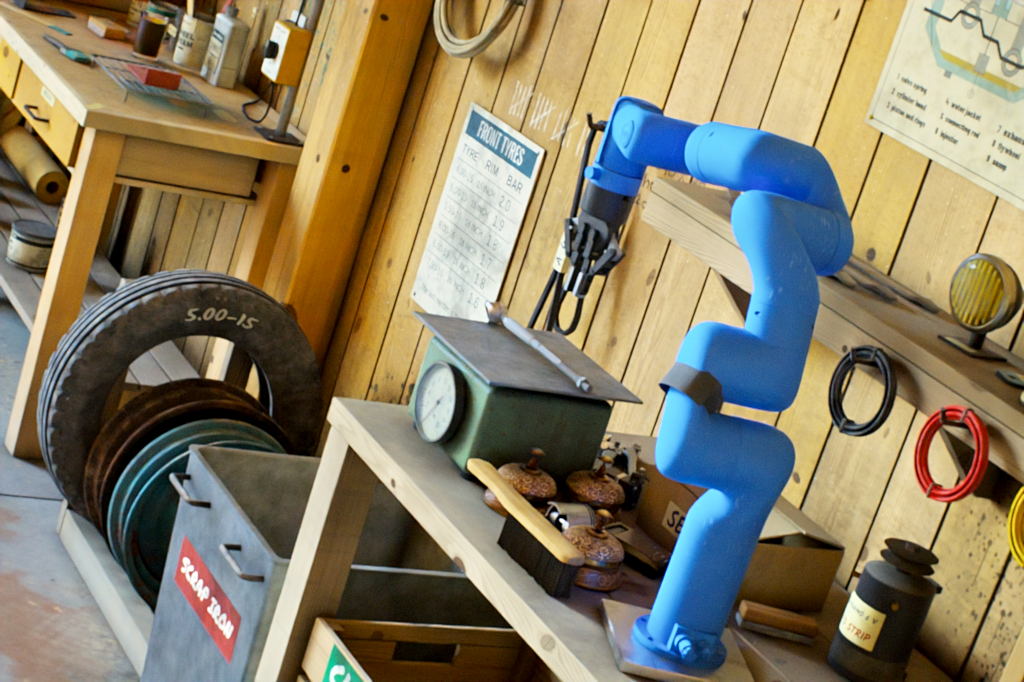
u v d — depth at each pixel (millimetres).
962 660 2898
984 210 2974
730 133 2715
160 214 5724
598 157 2997
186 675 3621
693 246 3193
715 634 2613
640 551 2904
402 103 4561
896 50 3175
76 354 4177
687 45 3664
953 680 2908
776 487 2556
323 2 4711
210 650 3538
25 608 4099
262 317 4313
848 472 3162
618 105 2969
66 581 4272
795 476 3268
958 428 2648
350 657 3133
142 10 5558
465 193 4262
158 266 5688
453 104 4366
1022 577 2820
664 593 2625
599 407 3082
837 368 2822
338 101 4519
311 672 3224
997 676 2836
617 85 3841
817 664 2782
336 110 4522
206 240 5419
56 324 4707
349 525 3218
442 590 3511
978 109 3002
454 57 4261
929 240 3068
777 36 3443
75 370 4175
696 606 2597
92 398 4214
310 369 4418
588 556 2780
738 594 2884
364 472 3191
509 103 4169
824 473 3210
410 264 4443
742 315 3325
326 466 3212
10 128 6359
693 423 2516
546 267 3976
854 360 2748
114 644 4078
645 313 3681
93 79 4801
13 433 4797
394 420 3194
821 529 2983
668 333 3610
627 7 3844
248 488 3766
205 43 5243
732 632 2799
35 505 4577
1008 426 2571
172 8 5519
